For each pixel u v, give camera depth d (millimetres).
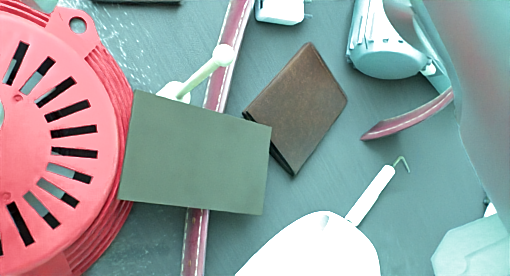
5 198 270
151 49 371
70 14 336
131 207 356
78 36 313
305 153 428
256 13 420
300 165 424
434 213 536
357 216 460
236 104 409
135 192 312
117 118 314
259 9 417
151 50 371
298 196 438
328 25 469
